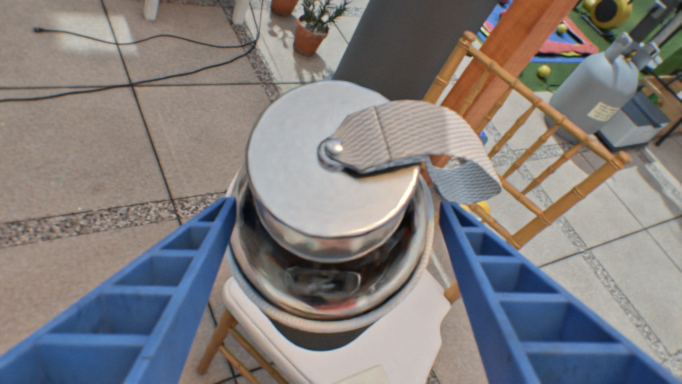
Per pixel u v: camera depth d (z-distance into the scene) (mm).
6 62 1640
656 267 2337
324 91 127
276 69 2160
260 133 122
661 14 3131
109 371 88
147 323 103
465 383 1557
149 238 1450
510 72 1422
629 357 87
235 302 957
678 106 3468
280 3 2364
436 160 1669
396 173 120
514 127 957
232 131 1836
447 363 1576
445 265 1831
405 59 1771
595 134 2931
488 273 117
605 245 2289
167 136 1706
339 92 127
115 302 101
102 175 1519
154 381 84
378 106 119
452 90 1538
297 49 2281
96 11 1953
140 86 1807
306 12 2204
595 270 2151
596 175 911
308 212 116
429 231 172
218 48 2098
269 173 118
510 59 1366
